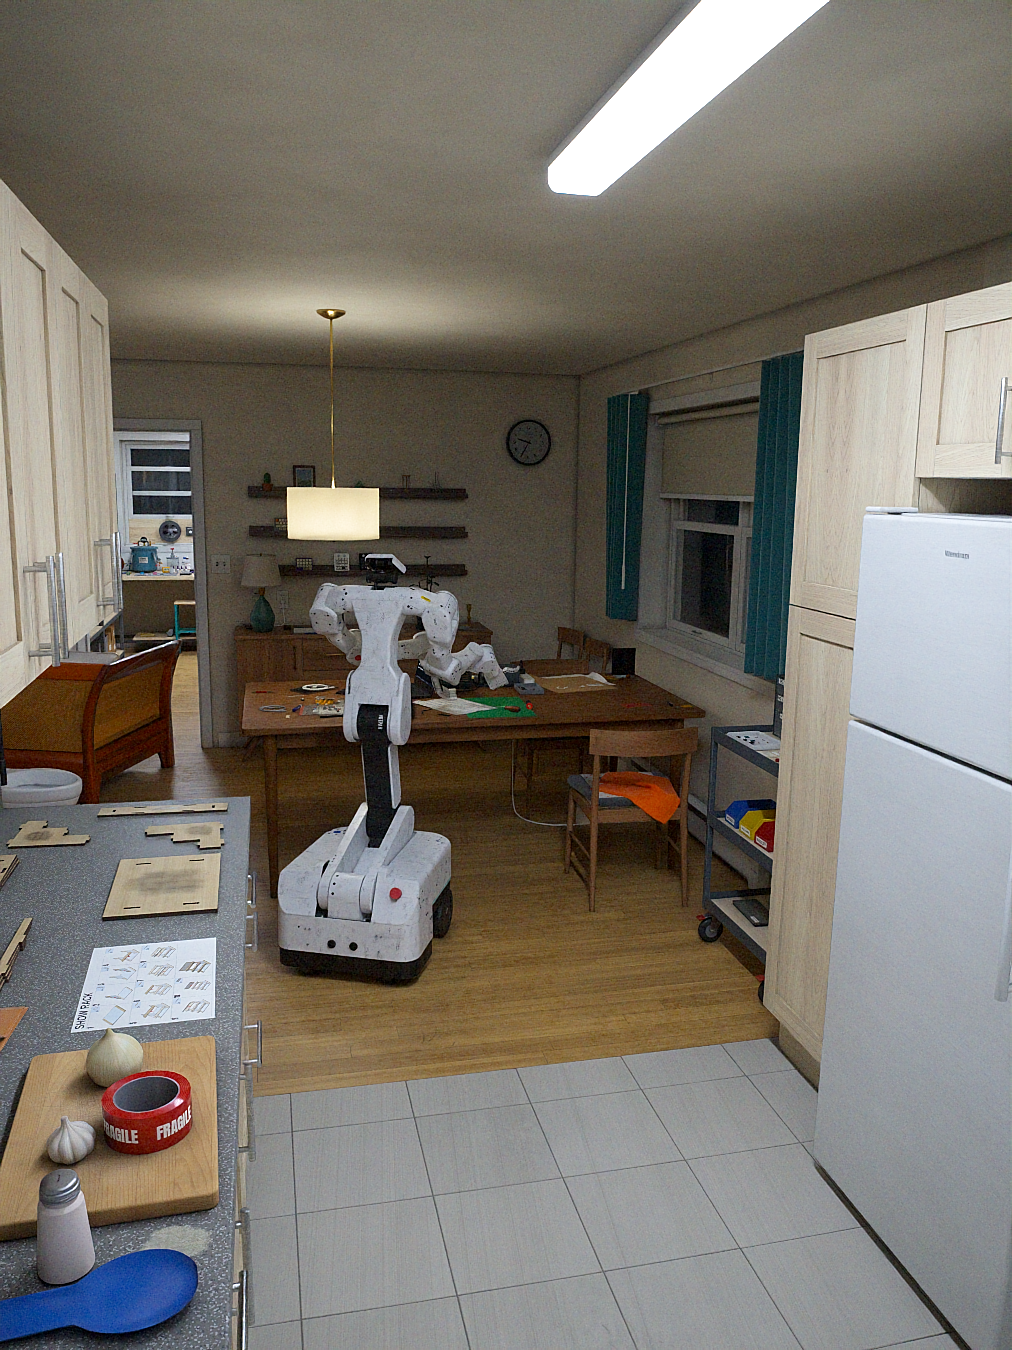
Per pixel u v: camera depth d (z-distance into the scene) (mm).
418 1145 2732
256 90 1909
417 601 3729
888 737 2279
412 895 3552
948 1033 2087
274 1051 3175
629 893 4464
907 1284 2257
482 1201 2519
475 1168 2643
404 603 3737
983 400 2153
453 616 3782
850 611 2667
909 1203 2226
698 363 5015
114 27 1636
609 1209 2496
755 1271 2297
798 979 2998
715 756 3891
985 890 1969
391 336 5183
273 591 6701
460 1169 2638
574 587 7158
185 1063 1427
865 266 3349
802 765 2947
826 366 2758
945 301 2251
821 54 1706
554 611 7158
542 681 5197
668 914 4250
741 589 5007
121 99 1955
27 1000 1633
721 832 3825
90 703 5328
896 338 2433
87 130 2132
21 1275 1060
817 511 2828
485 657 4236
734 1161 2683
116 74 1831
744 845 3639
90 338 2183
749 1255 2346
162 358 6218
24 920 1888
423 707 4584
